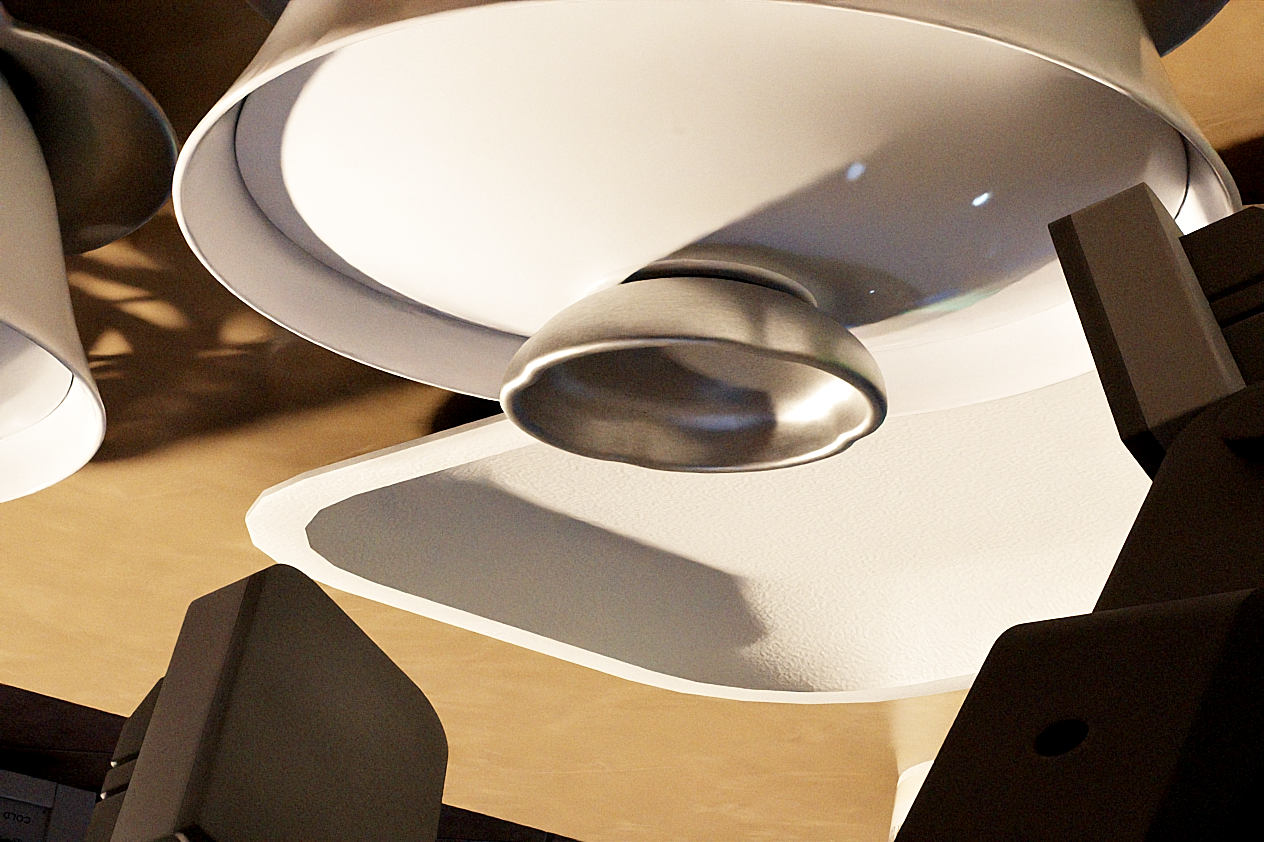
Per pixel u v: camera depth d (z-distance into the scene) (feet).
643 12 0.772
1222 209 0.850
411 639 1.953
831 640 1.800
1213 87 1.138
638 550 1.711
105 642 2.000
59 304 1.032
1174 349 0.501
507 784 2.349
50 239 1.053
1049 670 0.394
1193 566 0.428
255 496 1.681
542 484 1.610
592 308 0.819
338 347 0.978
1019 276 0.893
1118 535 1.636
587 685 2.043
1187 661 0.379
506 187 0.830
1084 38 0.776
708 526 1.665
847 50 0.779
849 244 0.837
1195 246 0.562
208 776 0.550
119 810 0.587
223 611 0.621
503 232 0.849
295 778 0.581
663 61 0.782
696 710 2.094
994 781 0.377
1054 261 0.892
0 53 1.108
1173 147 0.846
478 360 1.010
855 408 0.863
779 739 2.162
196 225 0.892
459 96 0.807
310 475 1.481
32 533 1.771
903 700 2.038
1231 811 0.368
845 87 0.788
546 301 0.883
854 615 1.779
